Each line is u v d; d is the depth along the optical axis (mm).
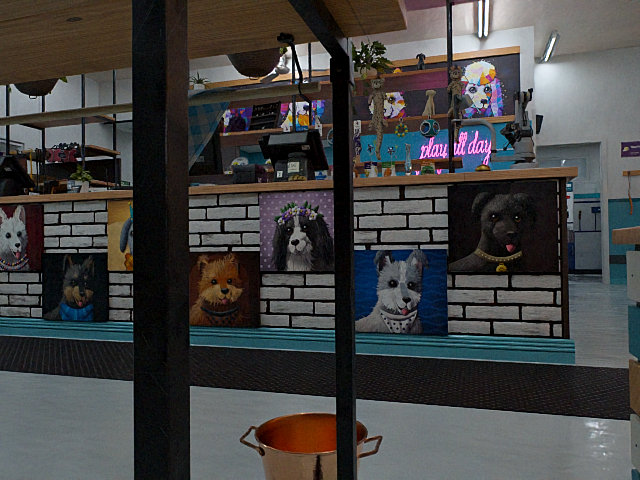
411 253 2624
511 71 6559
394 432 1559
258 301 2875
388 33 6673
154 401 299
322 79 7319
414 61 6910
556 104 7502
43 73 863
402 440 1494
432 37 6817
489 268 2510
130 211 3139
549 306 2453
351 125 746
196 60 7550
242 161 4931
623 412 1713
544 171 2431
